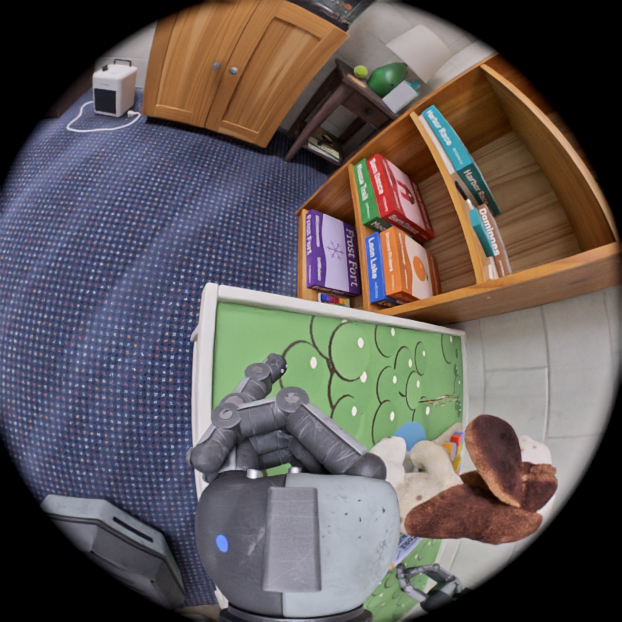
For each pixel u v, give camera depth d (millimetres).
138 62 483
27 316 368
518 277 257
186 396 634
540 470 105
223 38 366
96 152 536
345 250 974
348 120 1052
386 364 356
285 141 1108
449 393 479
